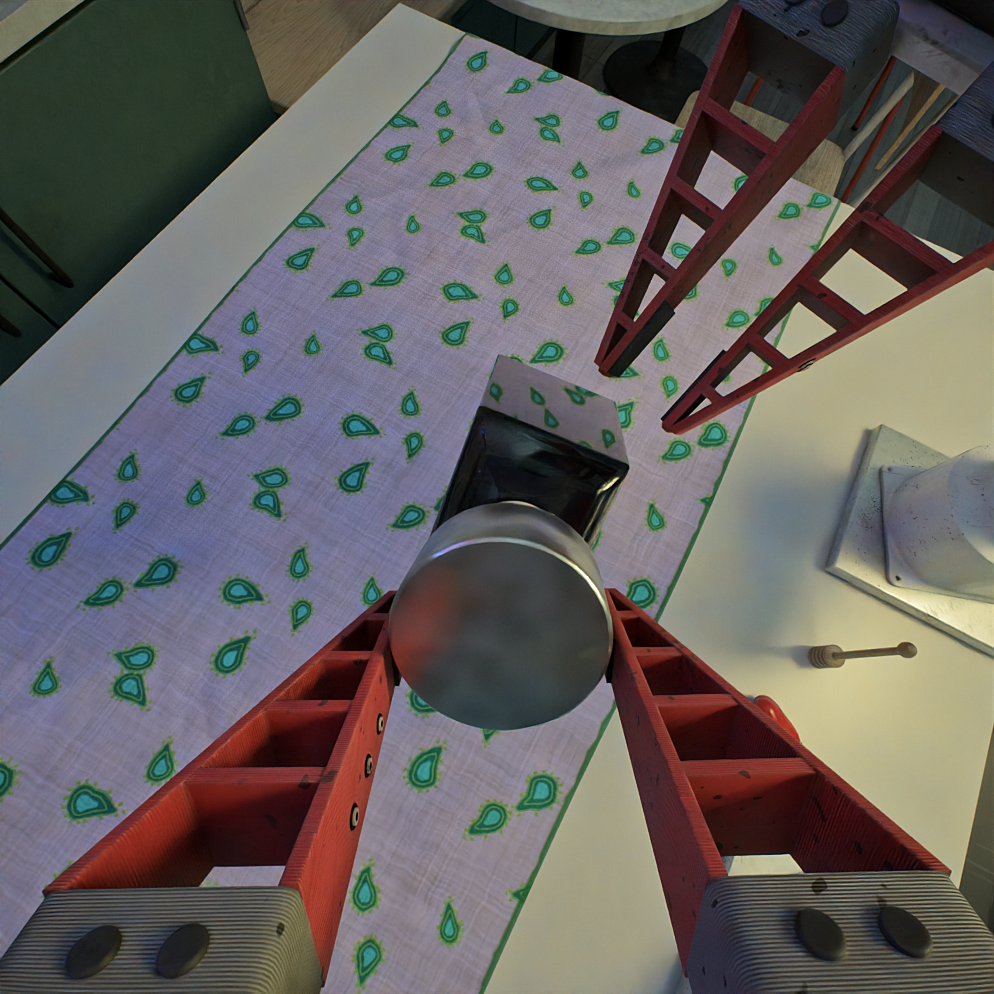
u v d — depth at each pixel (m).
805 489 0.537
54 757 0.412
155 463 0.492
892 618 0.502
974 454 0.459
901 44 0.100
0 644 0.434
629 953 0.403
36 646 0.436
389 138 0.640
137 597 0.454
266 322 0.548
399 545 0.486
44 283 0.680
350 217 0.598
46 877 0.388
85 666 0.434
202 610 0.455
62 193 0.649
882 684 0.482
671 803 0.069
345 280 0.571
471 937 0.397
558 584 0.090
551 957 0.398
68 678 0.430
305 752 0.086
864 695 0.477
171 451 0.497
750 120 1.239
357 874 0.404
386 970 0.387
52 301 0.699
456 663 0.096
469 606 0.092
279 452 0.505
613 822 0.430
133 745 0.419
